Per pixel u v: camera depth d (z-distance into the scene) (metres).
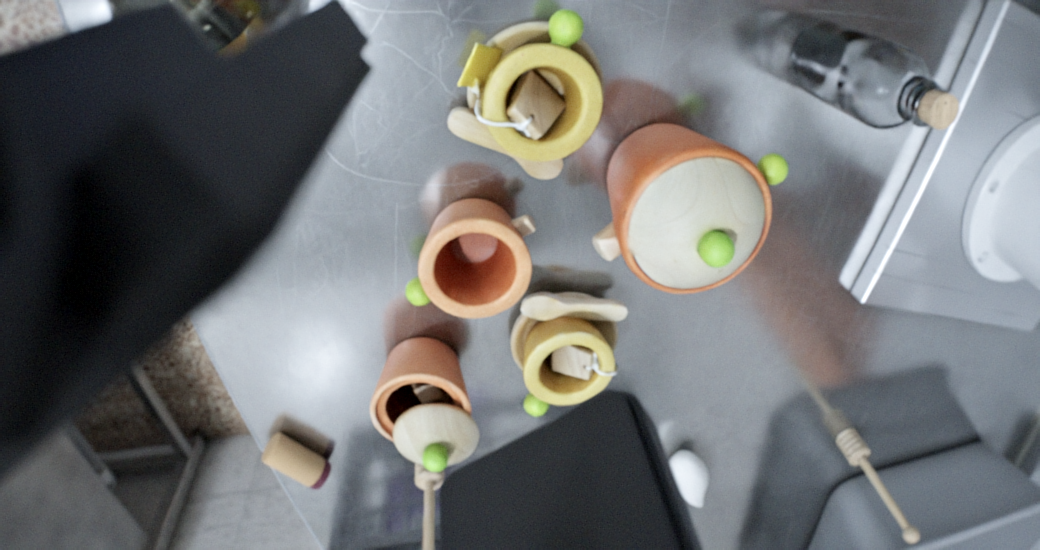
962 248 0.357
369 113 0.280
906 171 0.337
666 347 0.386
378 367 0.365
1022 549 0.484
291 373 0.359
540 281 0.346
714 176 0.240
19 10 0.880
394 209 0.309
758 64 0.290
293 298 0.330
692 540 0.058
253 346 0.344
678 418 0.426
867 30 0.285
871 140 0.322
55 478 0.936
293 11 0.248
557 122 0.272
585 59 0.270
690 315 0.375
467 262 0.321
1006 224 0.320
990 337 0.435
